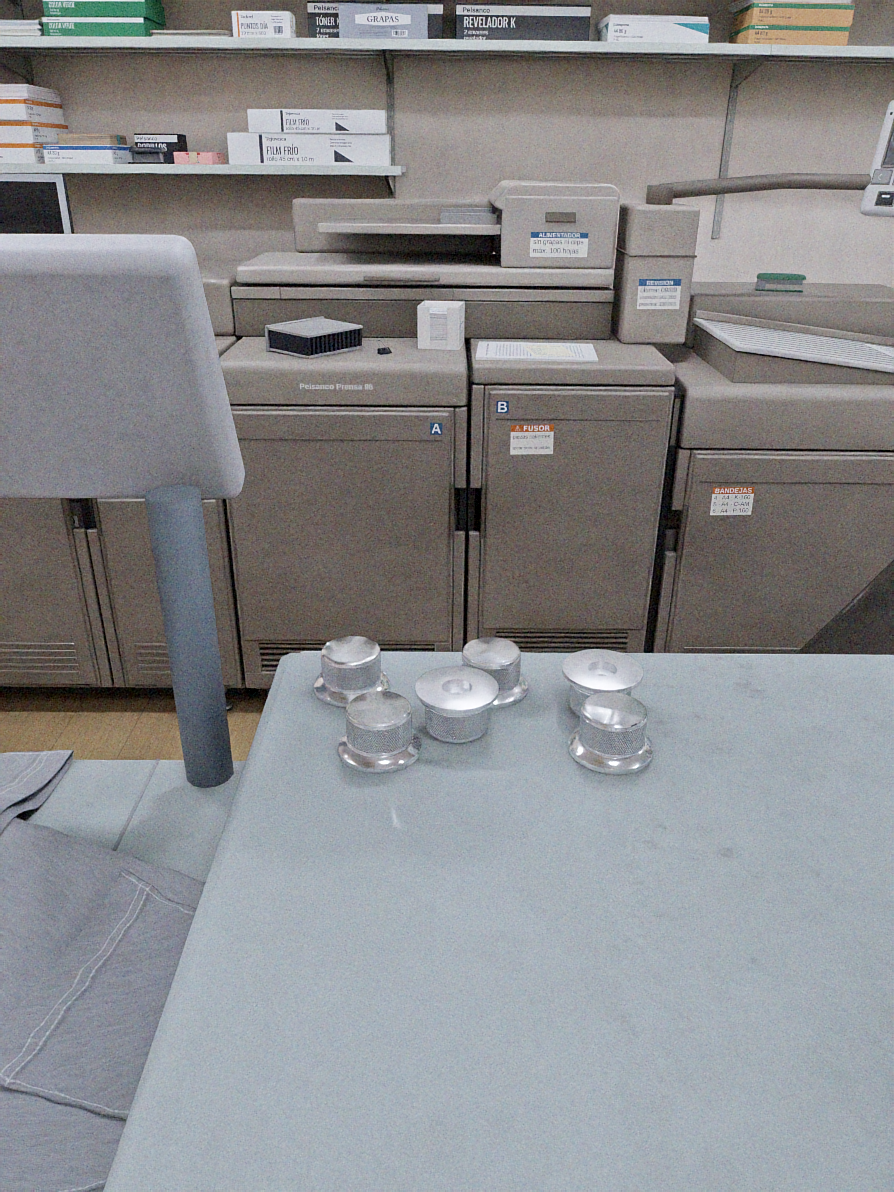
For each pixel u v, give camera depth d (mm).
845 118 3036
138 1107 290
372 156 2797
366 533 2318
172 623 543
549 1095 294
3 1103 392
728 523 2310
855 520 2308
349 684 501
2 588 2382
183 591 533
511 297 2393
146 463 541
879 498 2281
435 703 460
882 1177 271
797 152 3082
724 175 3103
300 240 2678
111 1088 397
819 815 423
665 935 356
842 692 521
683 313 2355
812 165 3100
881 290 2706
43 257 441
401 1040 312
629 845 403
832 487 2268
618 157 3087
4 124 2749
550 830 412
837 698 516
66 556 2342
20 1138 378
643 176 3114
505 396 2163
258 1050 308
